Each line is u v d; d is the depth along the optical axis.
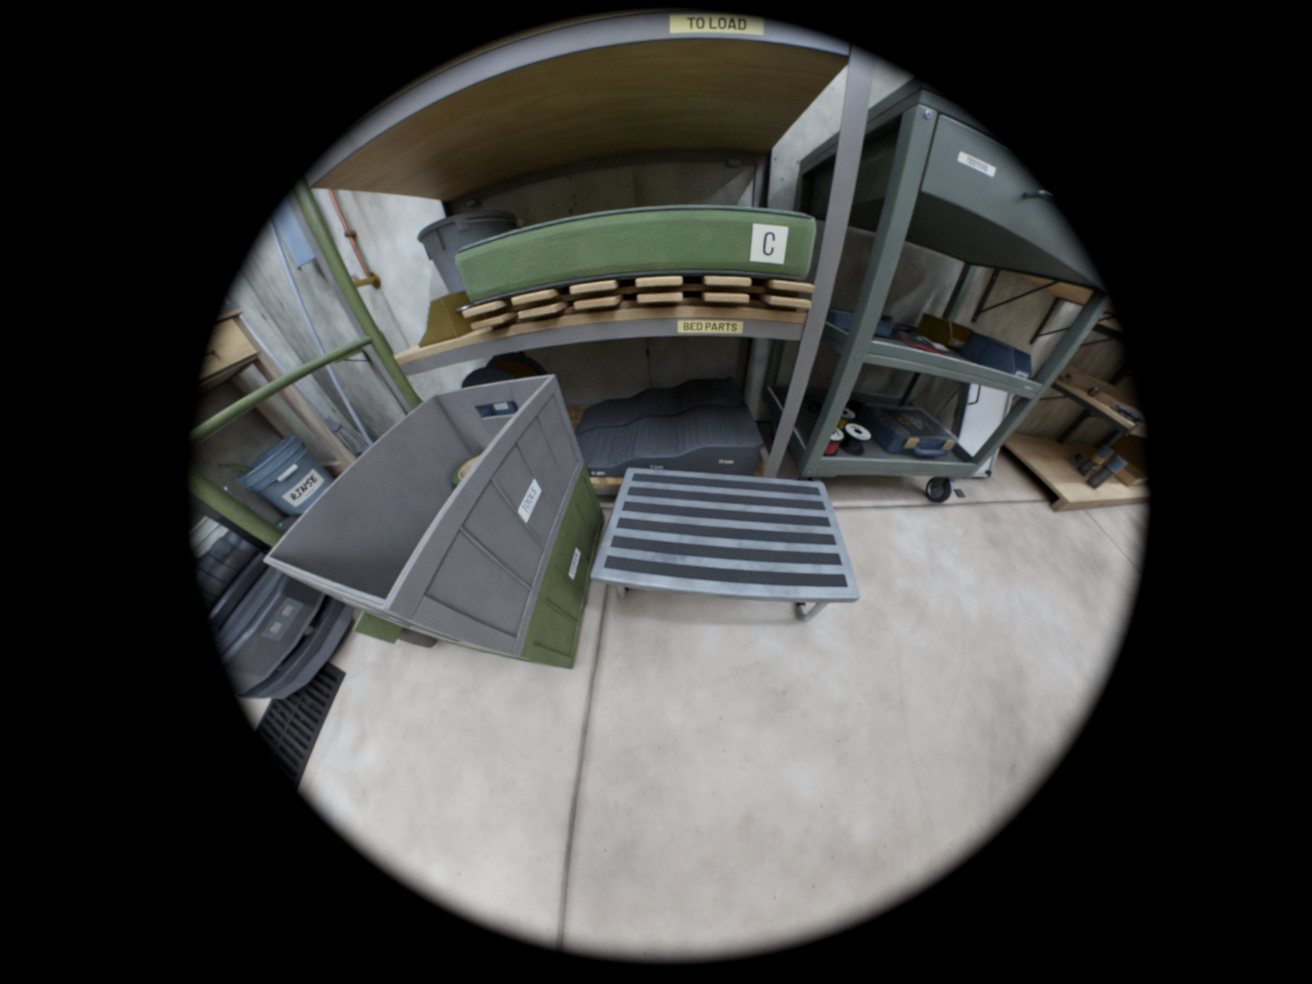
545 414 0.378
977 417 0.671
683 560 0.374
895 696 0.351
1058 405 0.722
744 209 0.238
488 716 0.361
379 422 1.049
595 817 0.259
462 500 0.210
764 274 0.299
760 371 0.883
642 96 0.212
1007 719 0.250
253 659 0.194
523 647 0.287
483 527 0.243
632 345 0.833
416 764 0.271
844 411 0.699
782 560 0.363
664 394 0.869
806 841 0.213
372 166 0.185
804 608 0.496
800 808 0.252
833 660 0.424
